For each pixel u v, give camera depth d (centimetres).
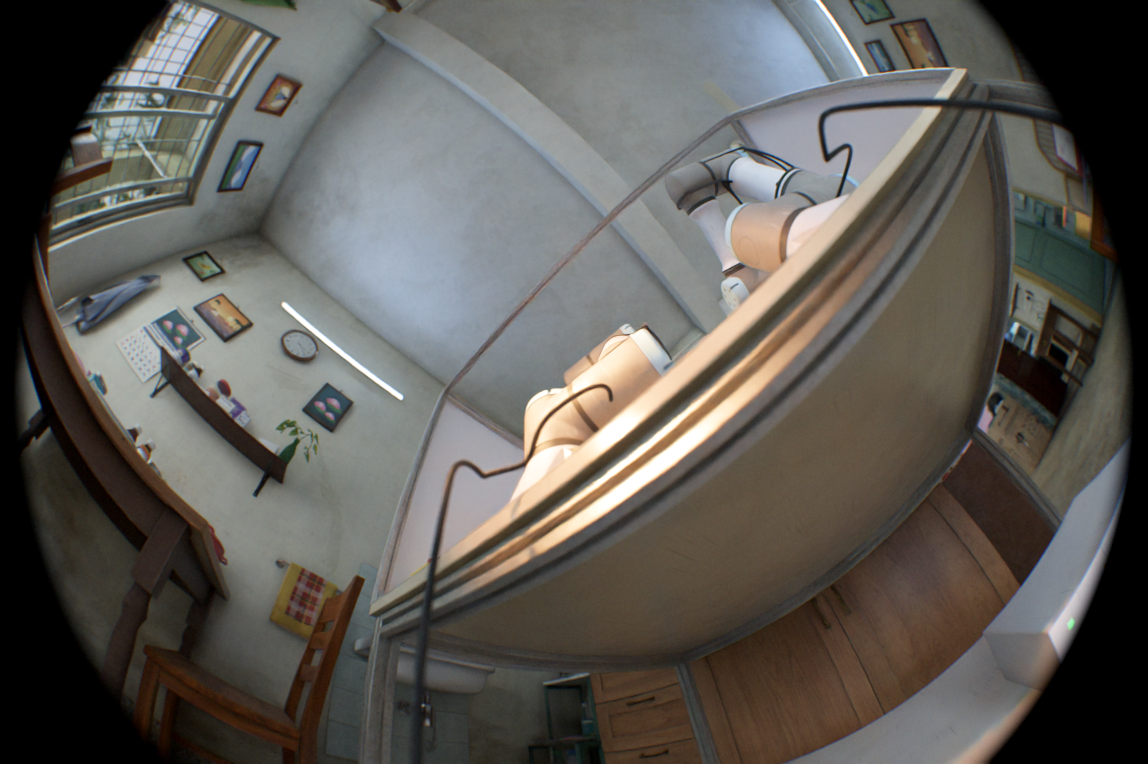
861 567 58.3
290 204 158.2
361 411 168.1
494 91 133.6
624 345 36.3
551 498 22.4
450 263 212.3
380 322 224.9
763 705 50.3
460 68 120.6
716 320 233.3
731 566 35.8
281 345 136.9
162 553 16.0
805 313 15.7
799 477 27.1
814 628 57.7
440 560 28.0
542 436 35.3
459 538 60.7
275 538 80.6
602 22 125.9
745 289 46.0
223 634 36.2
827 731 30.0
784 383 15.2
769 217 26.9
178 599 28.1
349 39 82.2
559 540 19.7
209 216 92.7
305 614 66.7
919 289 17.4
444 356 248.7
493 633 38.6
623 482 20.1
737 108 139.3
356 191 169.6
